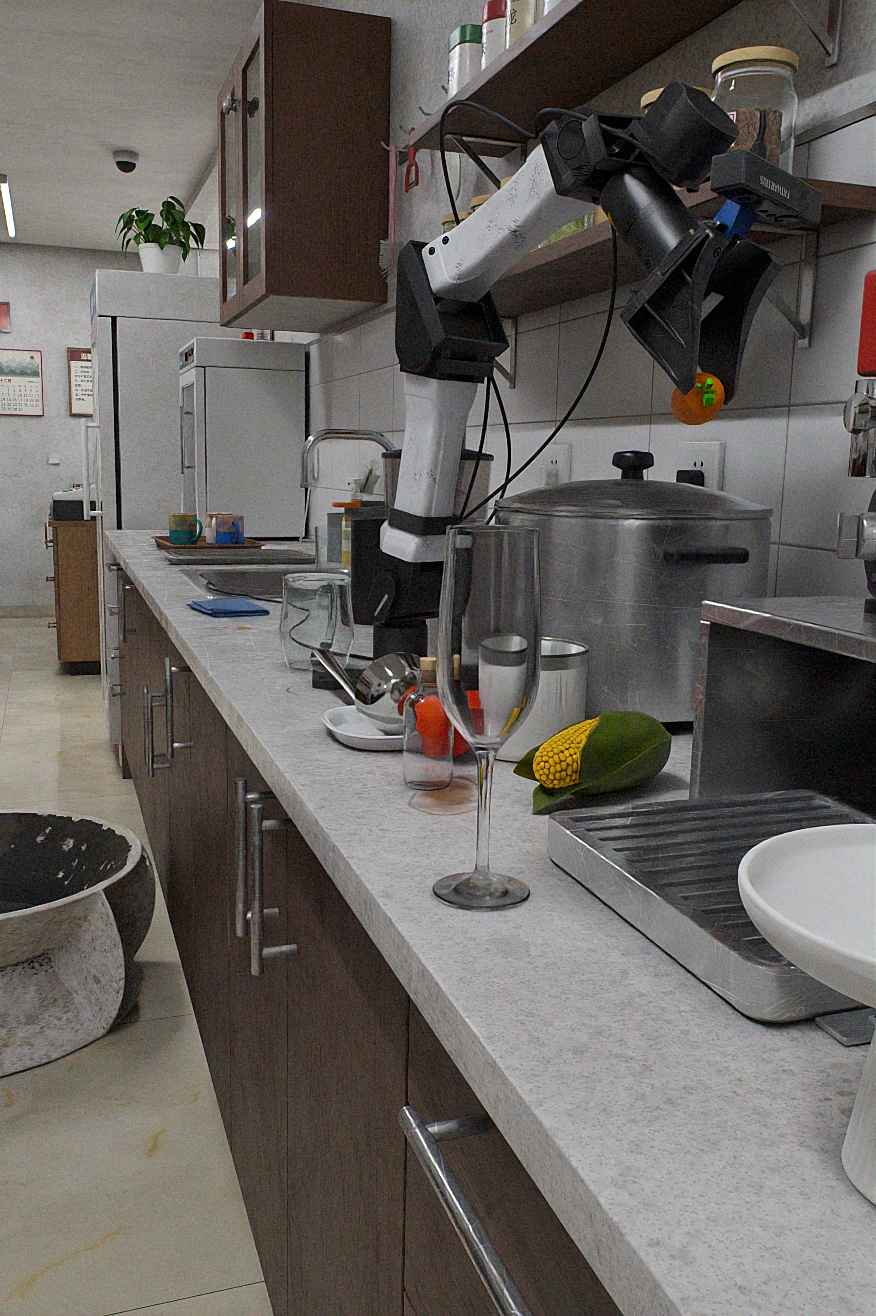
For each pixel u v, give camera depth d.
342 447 3.056
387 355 2.625
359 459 2.894
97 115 4.570
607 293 1.595
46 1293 1.526
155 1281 1.553
